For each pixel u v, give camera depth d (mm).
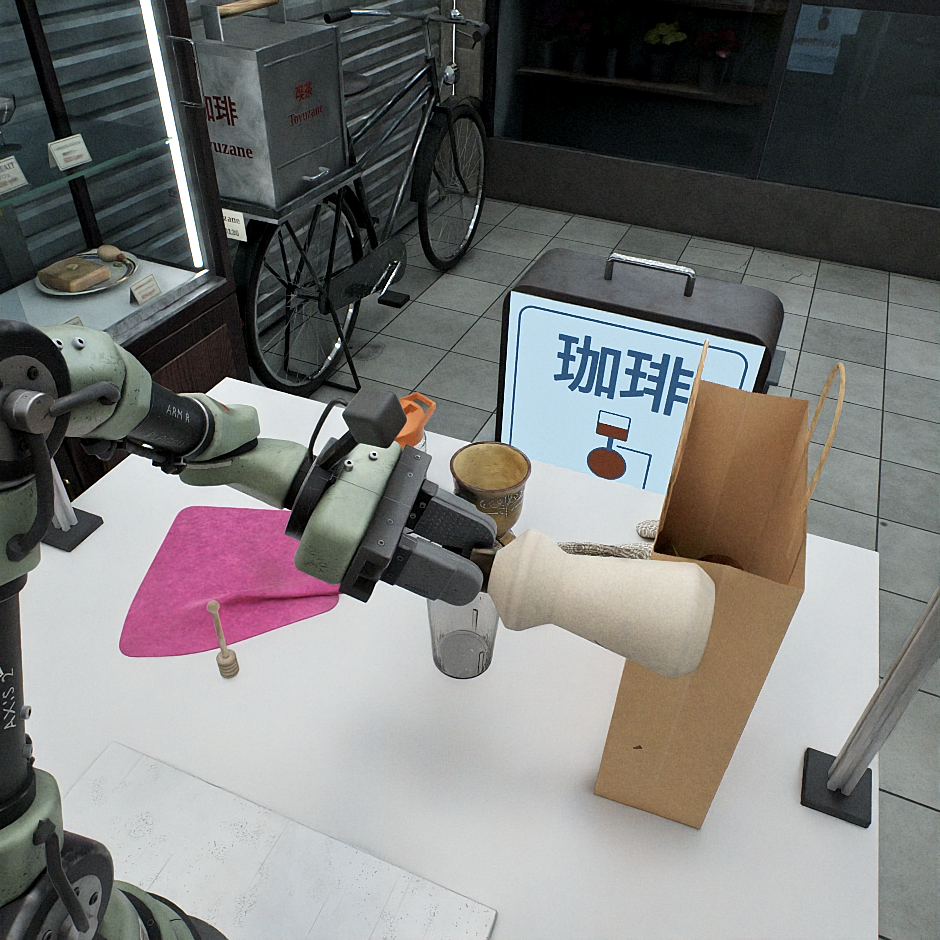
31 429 288
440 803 732
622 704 648
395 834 708
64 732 778
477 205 3557
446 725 796
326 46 1985
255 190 1965
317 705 810
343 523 464
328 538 461
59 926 371
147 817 702
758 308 1294
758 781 758
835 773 727
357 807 726
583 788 747
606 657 868
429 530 534
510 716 806
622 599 478
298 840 690
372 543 463
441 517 521
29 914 351
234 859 676
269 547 982
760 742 791
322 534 460
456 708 812
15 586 321
